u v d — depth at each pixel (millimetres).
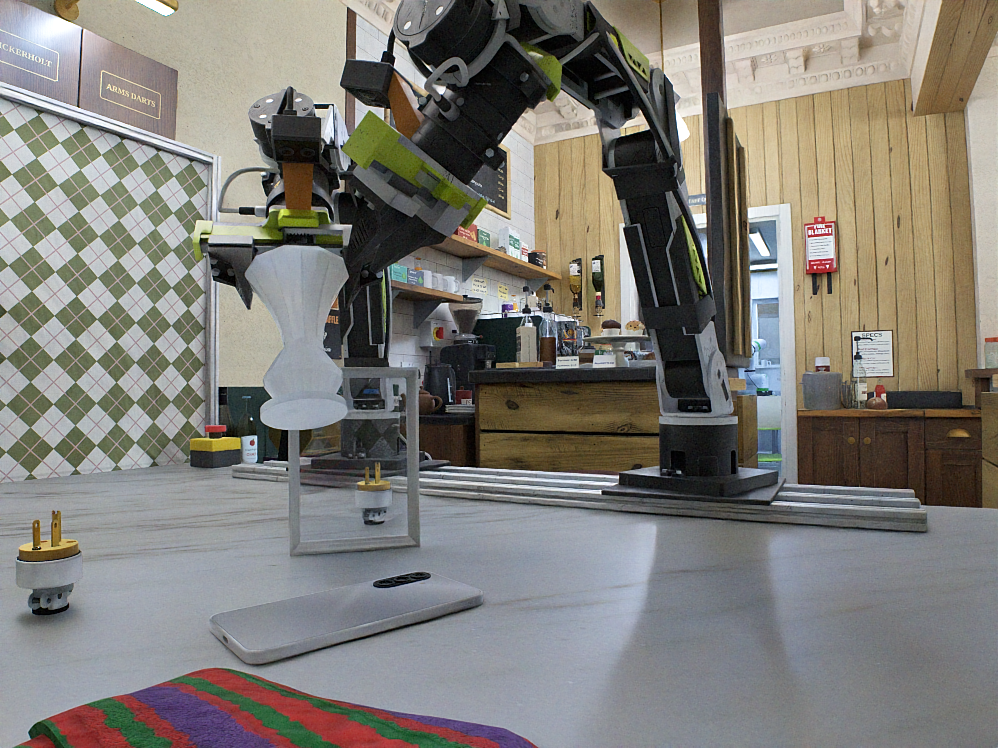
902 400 3330
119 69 1817
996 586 443
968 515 690
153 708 225
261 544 613
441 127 473
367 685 316
